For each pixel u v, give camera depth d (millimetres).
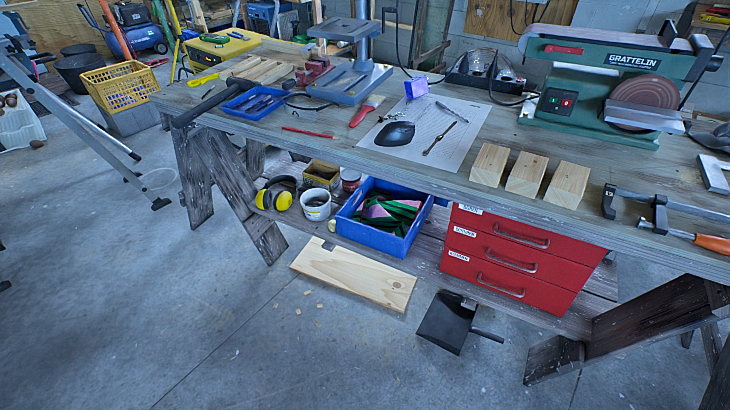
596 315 1152
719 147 926
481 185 848
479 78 1245
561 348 1164
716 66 852
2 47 1890
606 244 766
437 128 1057
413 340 1431
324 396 1276
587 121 988
